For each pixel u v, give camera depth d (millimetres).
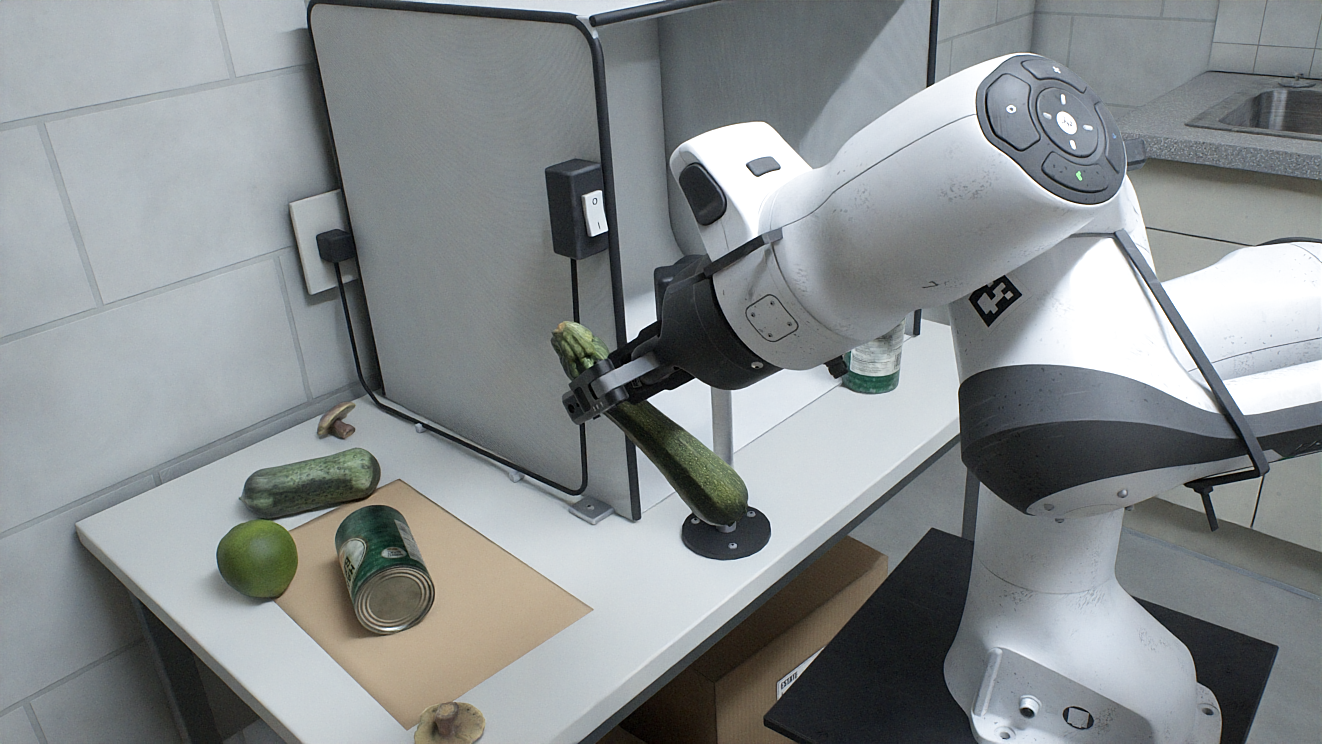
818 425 1224
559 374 1060
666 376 581
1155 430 430
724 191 498
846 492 1095
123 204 1095
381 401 1346
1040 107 402
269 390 1279
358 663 901
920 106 422
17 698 1152
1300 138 1785
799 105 1409
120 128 1073
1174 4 2315
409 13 1009
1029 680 837
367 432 1274
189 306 1177
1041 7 2516
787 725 890
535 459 1153
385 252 1212
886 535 2352
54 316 1074
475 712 824
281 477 1099
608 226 921
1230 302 684
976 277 435
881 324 483
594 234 898
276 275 1245
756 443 1196
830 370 526
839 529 1079
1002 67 408
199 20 1102
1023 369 451
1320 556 2037
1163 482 451
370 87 1105
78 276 1081
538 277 1024
